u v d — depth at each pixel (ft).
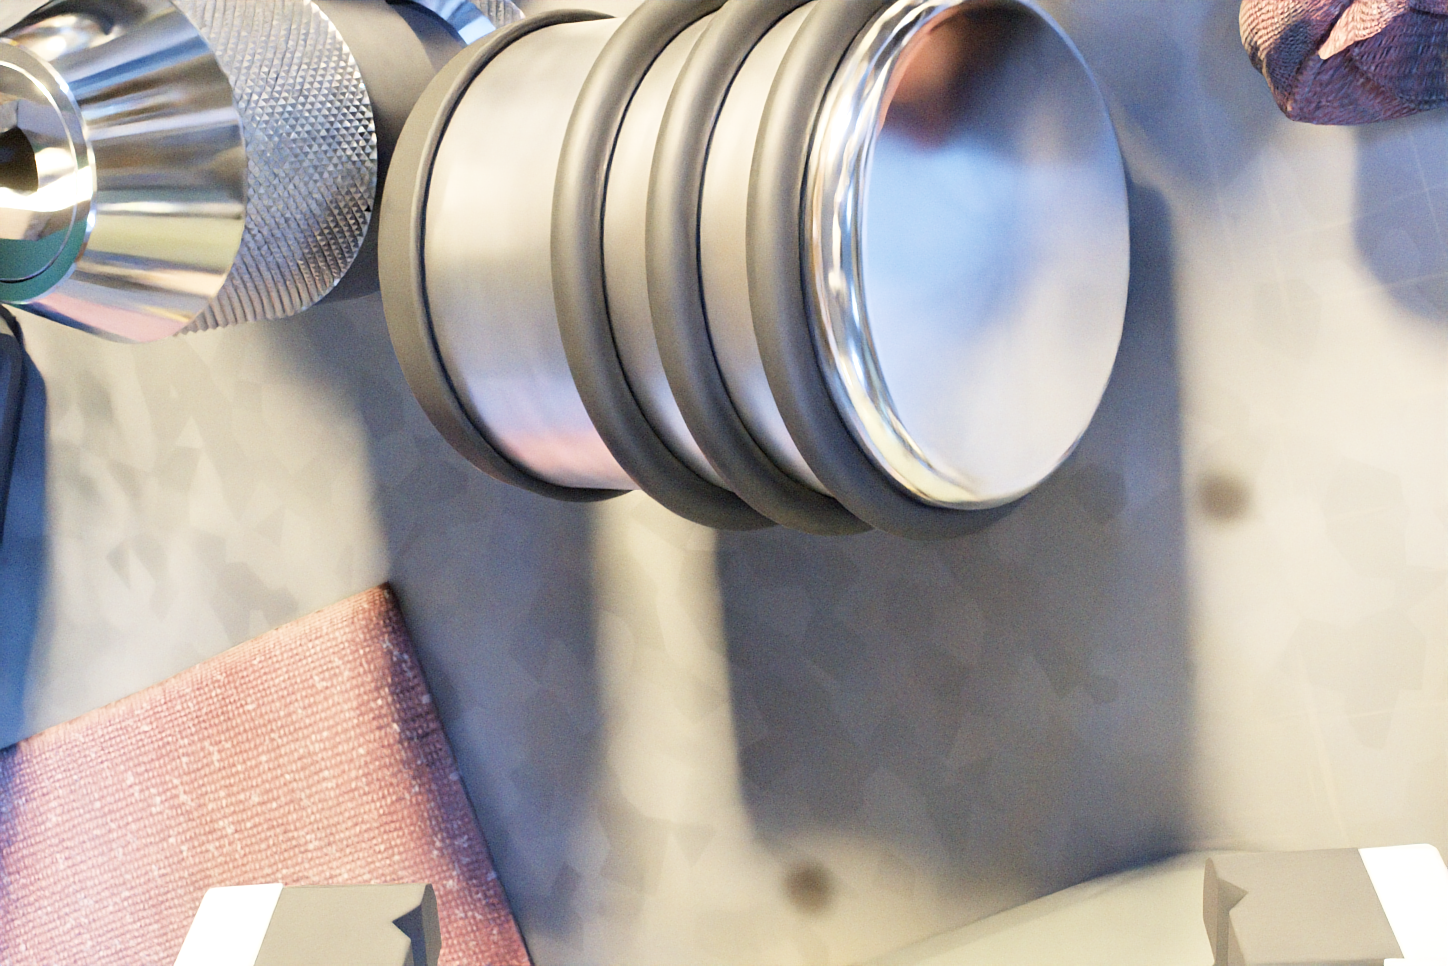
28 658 1.702
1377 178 1.161
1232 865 0.562
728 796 1.414
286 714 1.572
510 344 1.155
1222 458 1.225
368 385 1.503
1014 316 1.114
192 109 1.179
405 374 1.202
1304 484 1.205
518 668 1.479
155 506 1.614
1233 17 1.185
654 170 1.071
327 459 1.530
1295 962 0.523
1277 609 1.223
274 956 0.545
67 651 1.680
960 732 1.328
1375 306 1.172
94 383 1.624
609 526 1.426
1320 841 1.231
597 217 1.104
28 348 1.651
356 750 1.544
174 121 1.174
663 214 1.066
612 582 1.432
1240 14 1.090
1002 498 1.123
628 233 1.099
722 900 1.429
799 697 1.378
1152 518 1.249
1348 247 1.174
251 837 1.606
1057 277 1.139
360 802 1.549
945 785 1.338
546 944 1.503
